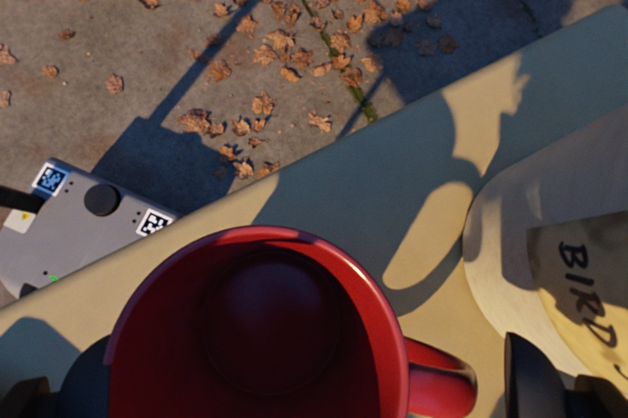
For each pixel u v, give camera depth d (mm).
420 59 1037
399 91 1013
